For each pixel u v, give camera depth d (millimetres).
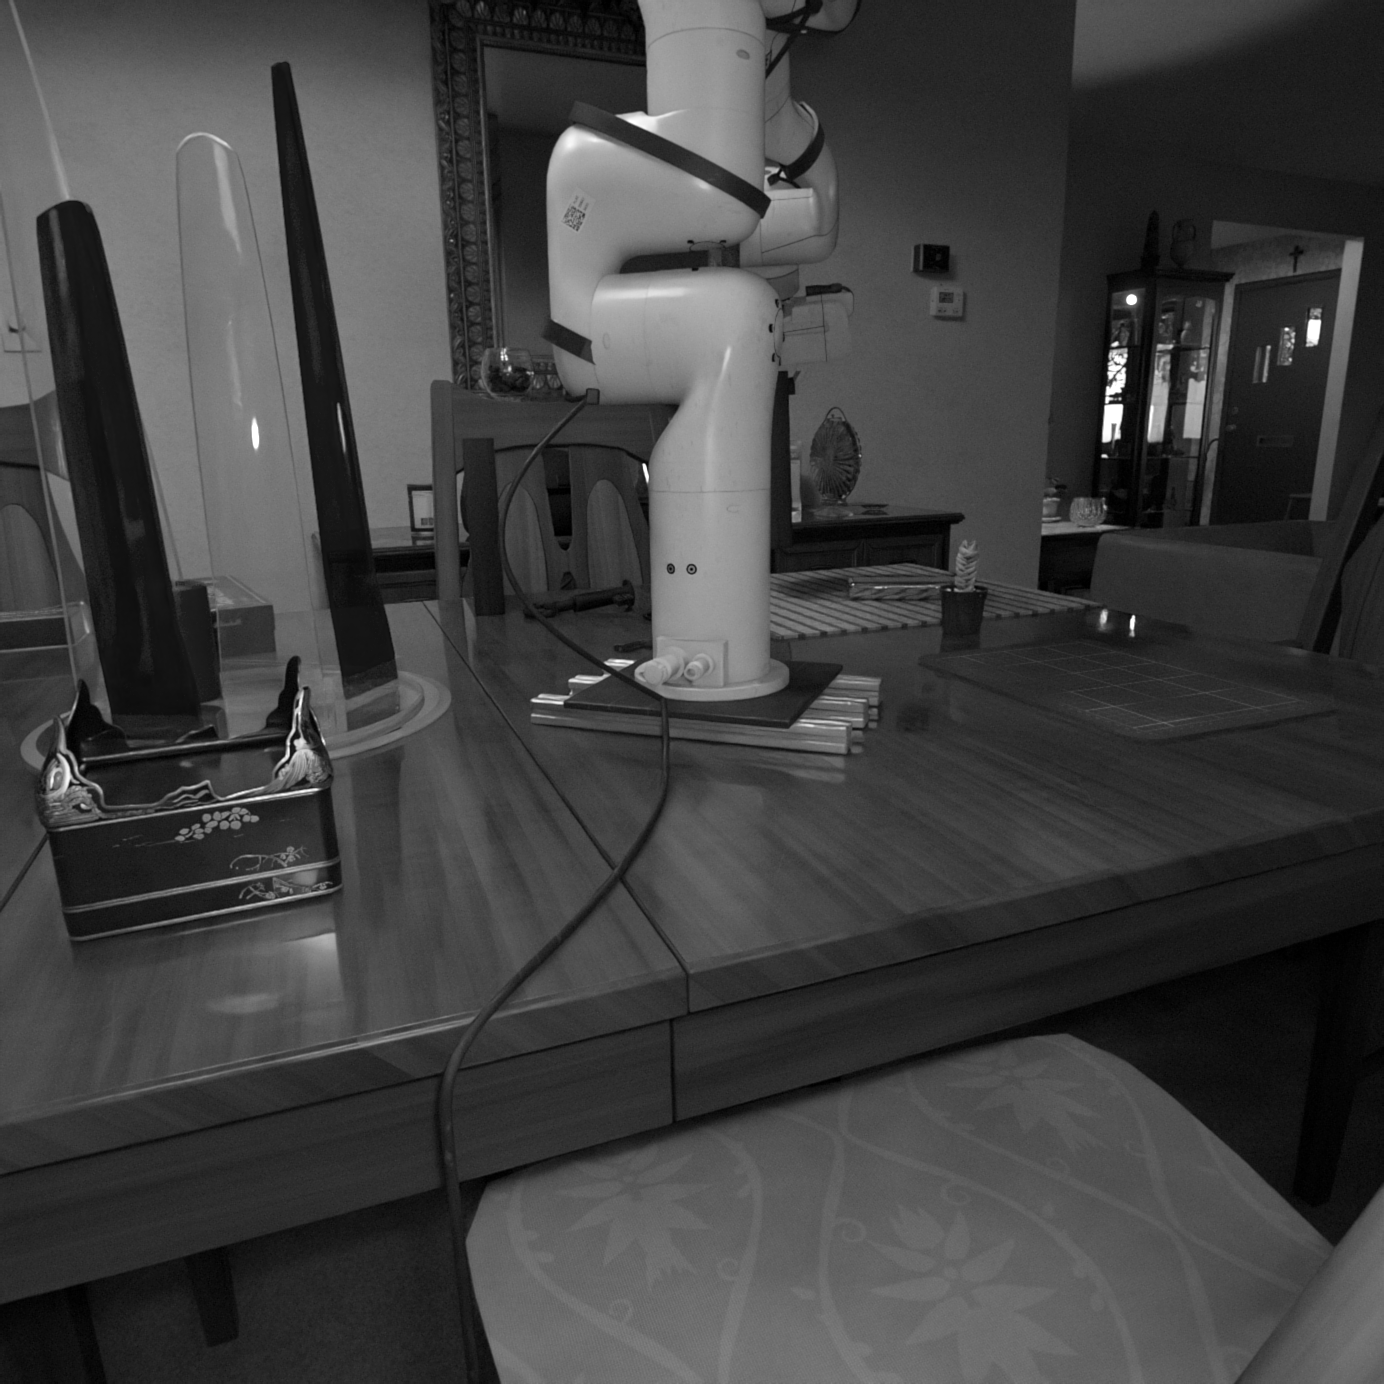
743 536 715
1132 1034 1551
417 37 2186
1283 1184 1232
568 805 603
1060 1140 653
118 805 433
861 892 478
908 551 2487
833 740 684
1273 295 7744
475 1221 611
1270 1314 519
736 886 487
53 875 513
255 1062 356
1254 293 7892
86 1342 776
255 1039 369
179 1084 345
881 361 2853
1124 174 5236
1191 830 542
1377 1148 1288
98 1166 362
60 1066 354
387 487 2387
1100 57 3891
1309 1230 590
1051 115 2892
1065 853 517
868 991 480
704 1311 529
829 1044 479
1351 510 1529
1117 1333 506
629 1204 612
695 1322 523
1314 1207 1193
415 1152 410
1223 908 565
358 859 527
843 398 2832
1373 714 750
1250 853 528
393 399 2345
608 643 1059
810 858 517
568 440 1494
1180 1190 613
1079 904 488
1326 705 767
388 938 443
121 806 433
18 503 1214
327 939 443
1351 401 6384
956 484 3061
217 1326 1033
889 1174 624
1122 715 751
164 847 446
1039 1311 520
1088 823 555
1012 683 852
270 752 527
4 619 1077
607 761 677
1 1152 327
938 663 929
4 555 1208
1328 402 6430
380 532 2270
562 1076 427
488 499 1200
